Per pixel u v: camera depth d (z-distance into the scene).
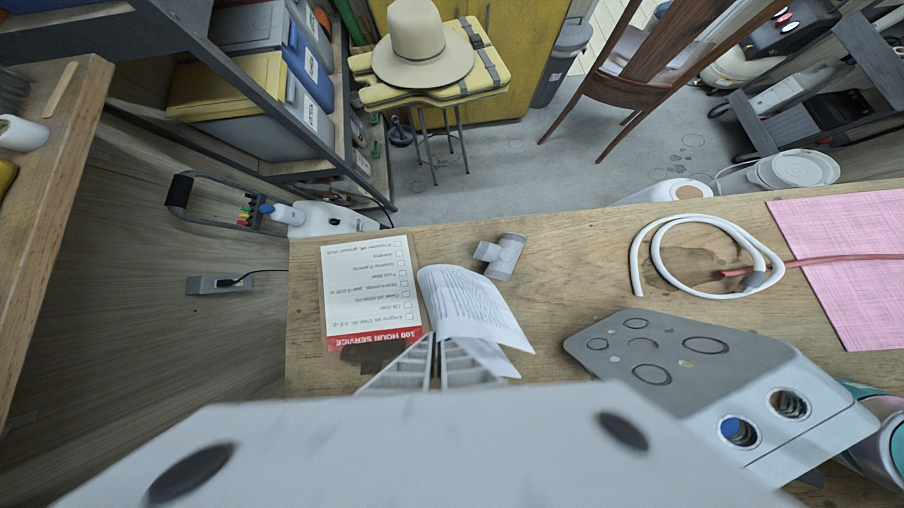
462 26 0.631
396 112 1.228
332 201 0.842
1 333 0.200
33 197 0.232
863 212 0.229
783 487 0.184
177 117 0.484
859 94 0.820
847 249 0.222
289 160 0.710
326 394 0.228
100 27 0.286
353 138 1.136
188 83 0.498
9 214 0.229
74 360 0.341
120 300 0.396
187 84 0.497
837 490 0.181
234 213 0.626
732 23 1.080
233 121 0.516
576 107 1.318
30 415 0.300
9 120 0.236
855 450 0.157
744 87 1.046
